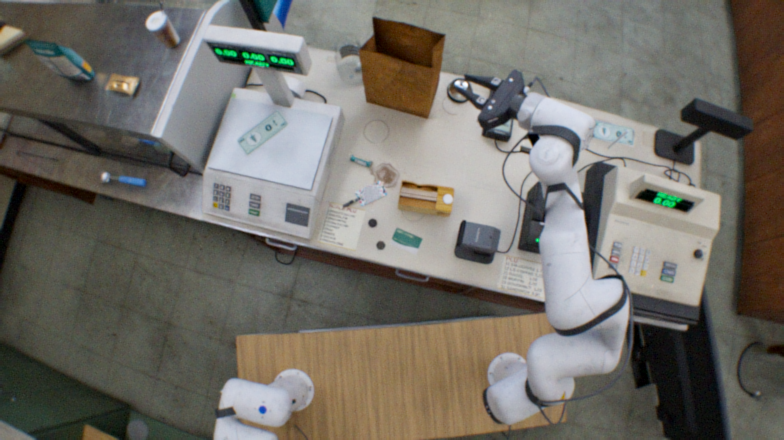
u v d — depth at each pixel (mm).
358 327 2077
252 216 1337
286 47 1011
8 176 2235
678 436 1821
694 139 1257
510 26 2552
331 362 1328
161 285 2275
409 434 1276
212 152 1311
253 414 1006
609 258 1190
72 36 1207
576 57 2499
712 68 2478
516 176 1396
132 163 1584
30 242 2349
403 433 1277
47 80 1175
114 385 2161
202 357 2190
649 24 2551
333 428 1285
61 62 1042
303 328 2212
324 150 1319
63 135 1382
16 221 2382
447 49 2524
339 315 2222
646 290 1179
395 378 1313
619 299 690
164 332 2221
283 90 1250
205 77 1261
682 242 1173
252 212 1329
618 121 1429
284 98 1296
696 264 1168
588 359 748
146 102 1138
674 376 1803
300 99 1359
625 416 2063
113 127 1127
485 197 1384
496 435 2073
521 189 1382
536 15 2567
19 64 1198
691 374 1701
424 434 1274
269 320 2224
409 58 1356
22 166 1593
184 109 1195
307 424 1289
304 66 1077
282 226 1333
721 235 2246
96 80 1164
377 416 1290
